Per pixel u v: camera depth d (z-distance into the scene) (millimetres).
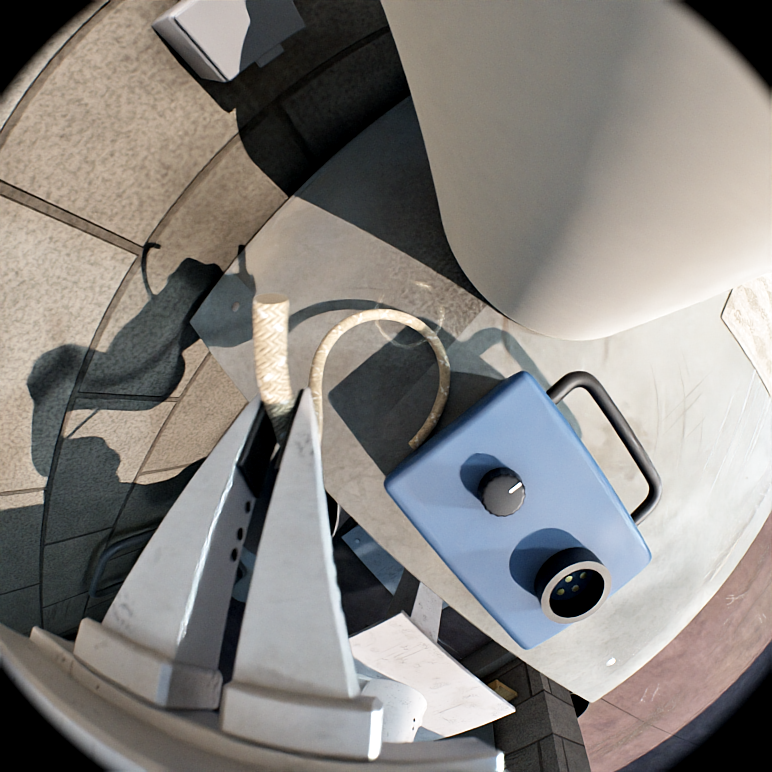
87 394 291
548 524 177
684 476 223
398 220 302
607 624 225
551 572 159
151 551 55
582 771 284
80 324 234
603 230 89
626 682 841
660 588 214
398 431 287
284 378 88
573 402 256
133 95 127
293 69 210
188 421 525
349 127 326
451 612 1094
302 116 269
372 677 412
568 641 232
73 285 201
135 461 456
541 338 266
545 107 58
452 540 189
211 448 664
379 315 271
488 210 139
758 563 716
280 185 330
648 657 201
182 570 53
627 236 83
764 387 198
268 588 53
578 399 256
